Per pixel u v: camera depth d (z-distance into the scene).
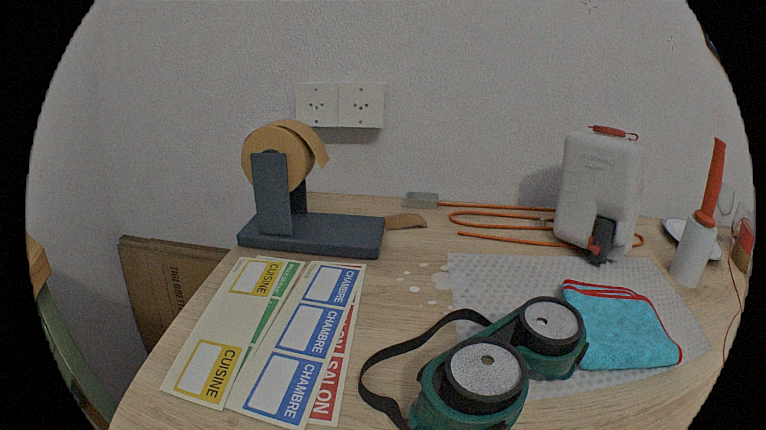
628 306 0.315
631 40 0.455
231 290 0.357
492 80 0.534
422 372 0.224
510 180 0.609
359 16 0.504
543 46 0.495
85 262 0.591
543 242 0.480
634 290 0.370
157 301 0.753
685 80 0.458
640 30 0.440
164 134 0.619
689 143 0.519
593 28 0.463
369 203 0.599
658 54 0.452
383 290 0.382
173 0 0.482
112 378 0.623
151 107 0.592
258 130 0.392
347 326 0.324
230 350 0.276
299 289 0.371
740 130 0.443
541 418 0.222
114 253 0.722
